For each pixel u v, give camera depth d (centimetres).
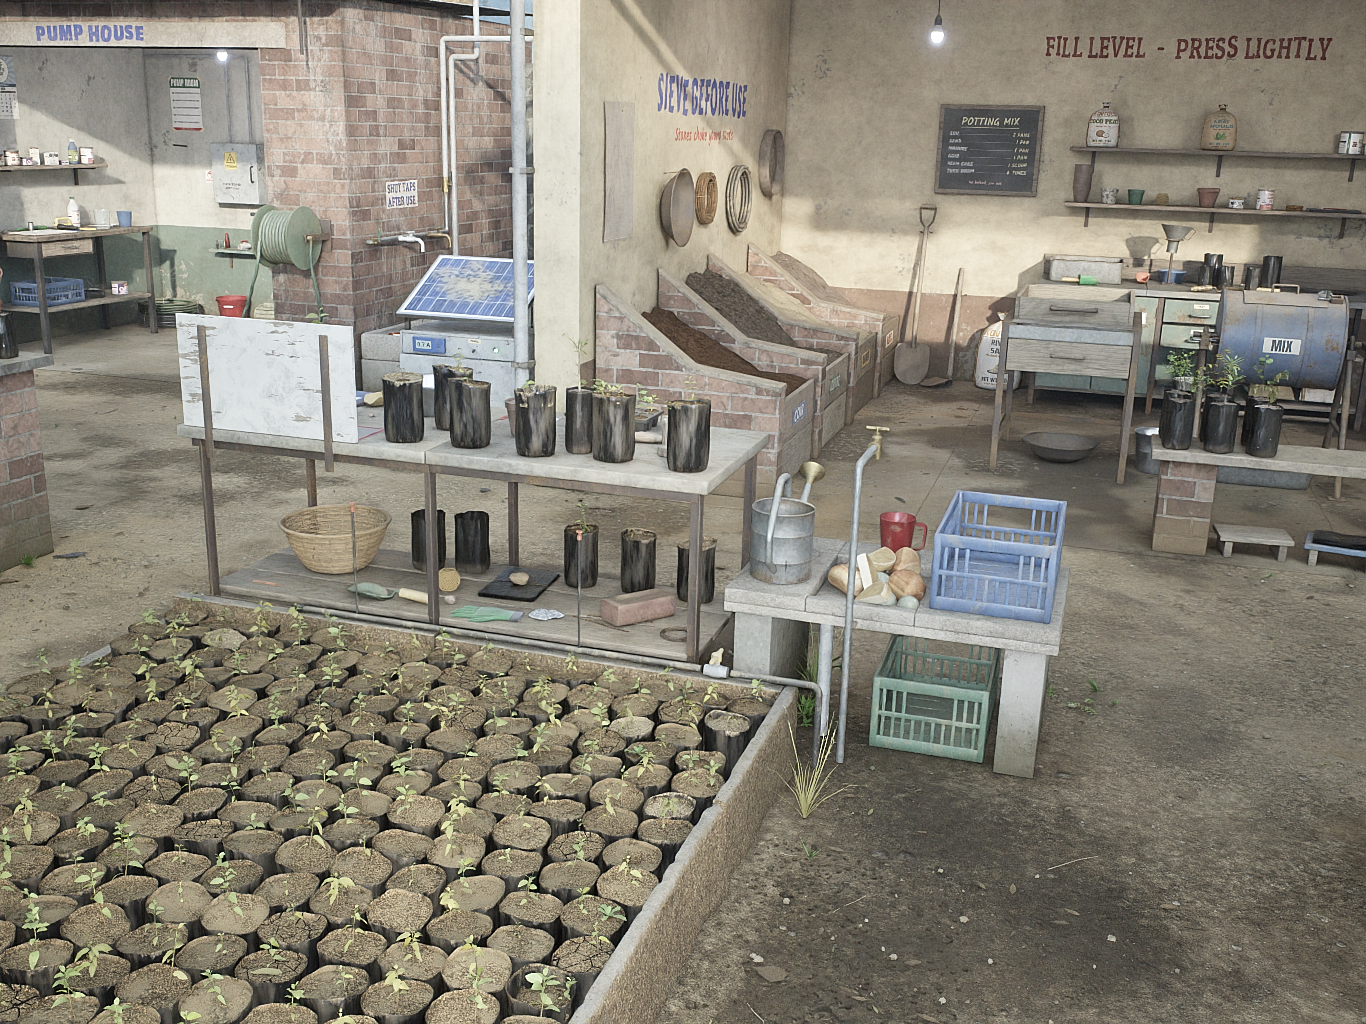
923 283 958.9
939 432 799.7
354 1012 242.1
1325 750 395.4
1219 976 287.3
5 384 509.8
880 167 947.1
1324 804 362.8
